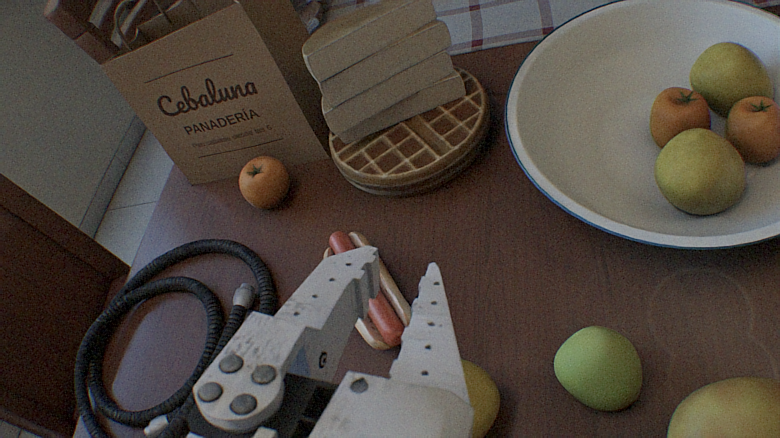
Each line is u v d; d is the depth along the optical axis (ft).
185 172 2.232
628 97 1.745
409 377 0.470
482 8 2.353
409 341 0.511
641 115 1.683
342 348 0.592
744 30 1.571
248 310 1.779
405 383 0.439
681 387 1.195
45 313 3.061
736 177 1.287
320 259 1.806
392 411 0.416
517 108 1.615
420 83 1.795
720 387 0.959
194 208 2.191
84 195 6.517
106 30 2.828
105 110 6.980
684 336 1.264
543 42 1.755
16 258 2.951
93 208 6.625
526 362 1.373
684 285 1.341
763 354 1.160
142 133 7.643
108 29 2.853
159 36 2.063
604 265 1.457
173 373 1.724
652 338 1.292
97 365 1.818
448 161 1.725
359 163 1.840
